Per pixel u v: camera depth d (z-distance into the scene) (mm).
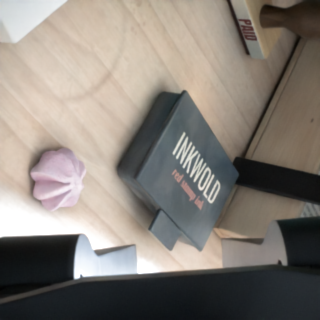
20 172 281
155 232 349
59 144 298
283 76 484
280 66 487
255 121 468
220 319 78
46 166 282
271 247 129
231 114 435
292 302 78
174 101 347
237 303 78
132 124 343
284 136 449
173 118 341
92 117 315
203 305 78
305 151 432
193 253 429
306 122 447
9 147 272
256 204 426
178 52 366
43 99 284
